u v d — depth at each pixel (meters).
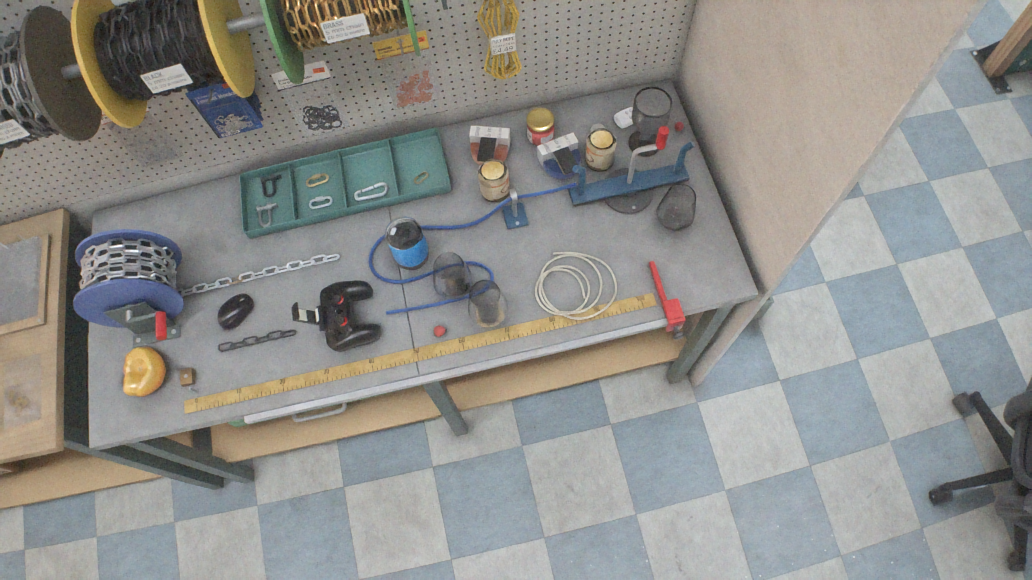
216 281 1.540
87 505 2.185
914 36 0.820
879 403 2.230
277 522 2.154
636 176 1.568
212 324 1.511
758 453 2.186
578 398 2.281
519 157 1.649
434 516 2.149
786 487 2.140
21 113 1.014
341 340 1.431
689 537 2.095
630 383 2.294
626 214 1.579
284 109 1.504
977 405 2.132
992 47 2.707
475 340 1.474
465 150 1.662
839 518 2.094
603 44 1.558
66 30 1.080
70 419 1.468
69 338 1.539
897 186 2.549
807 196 1.215
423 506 2.162
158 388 1.457
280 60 1.024
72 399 1.495
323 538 2.131
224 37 1.037
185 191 1.651
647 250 1.542
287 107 1.500
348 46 1.381
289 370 1.463
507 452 2.220
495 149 1.631
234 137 1.544
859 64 0.956
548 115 1.601
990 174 2.558
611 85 1.705
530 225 1.577
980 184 2.542
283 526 2.149
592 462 2.198
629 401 2.270
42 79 0.983
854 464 2.157
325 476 2.208
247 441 2.039
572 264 1.536
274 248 1.579
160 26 0.990
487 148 1.603
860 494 2.119
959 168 2.573
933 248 2.442
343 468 2.217
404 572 2.085
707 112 1.594
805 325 2.348
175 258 1.499
